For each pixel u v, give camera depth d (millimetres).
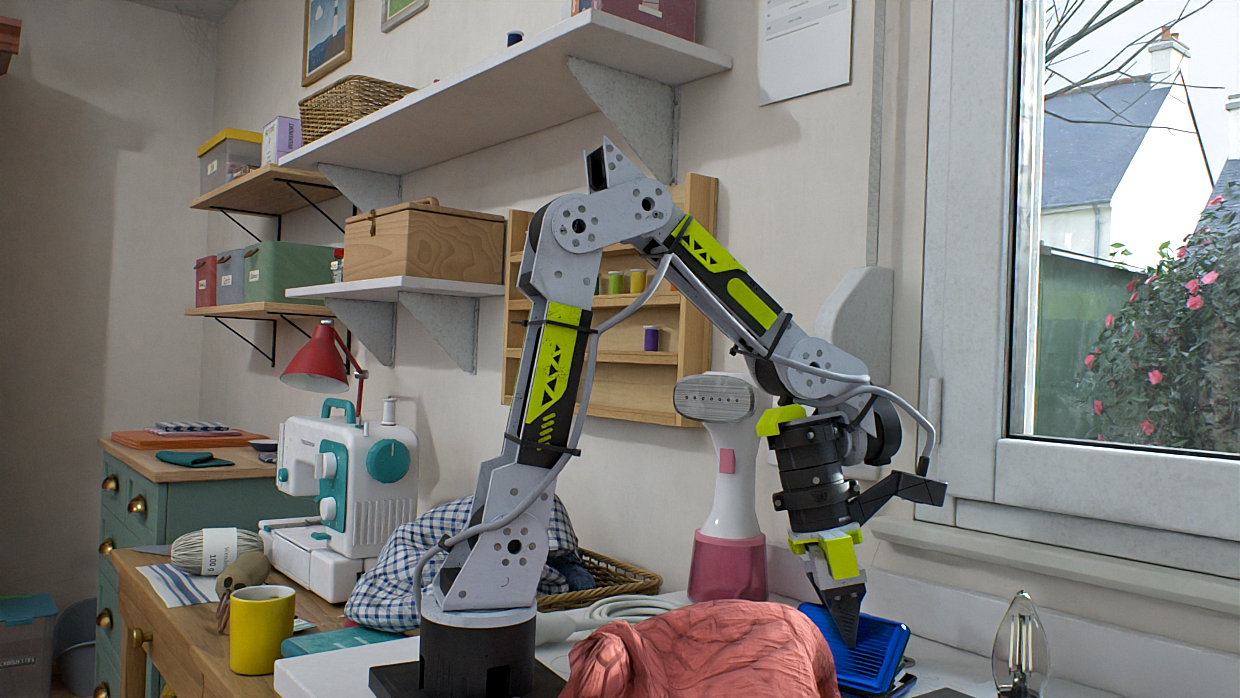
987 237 921
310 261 2189
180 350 3483
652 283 725
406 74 2107
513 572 705
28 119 3157
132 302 3375
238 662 1115
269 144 2219
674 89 1338
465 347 1779
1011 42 916
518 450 713
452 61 1923
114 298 3337
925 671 850
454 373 1858
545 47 1191
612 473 1427
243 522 2083
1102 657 810
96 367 3304
